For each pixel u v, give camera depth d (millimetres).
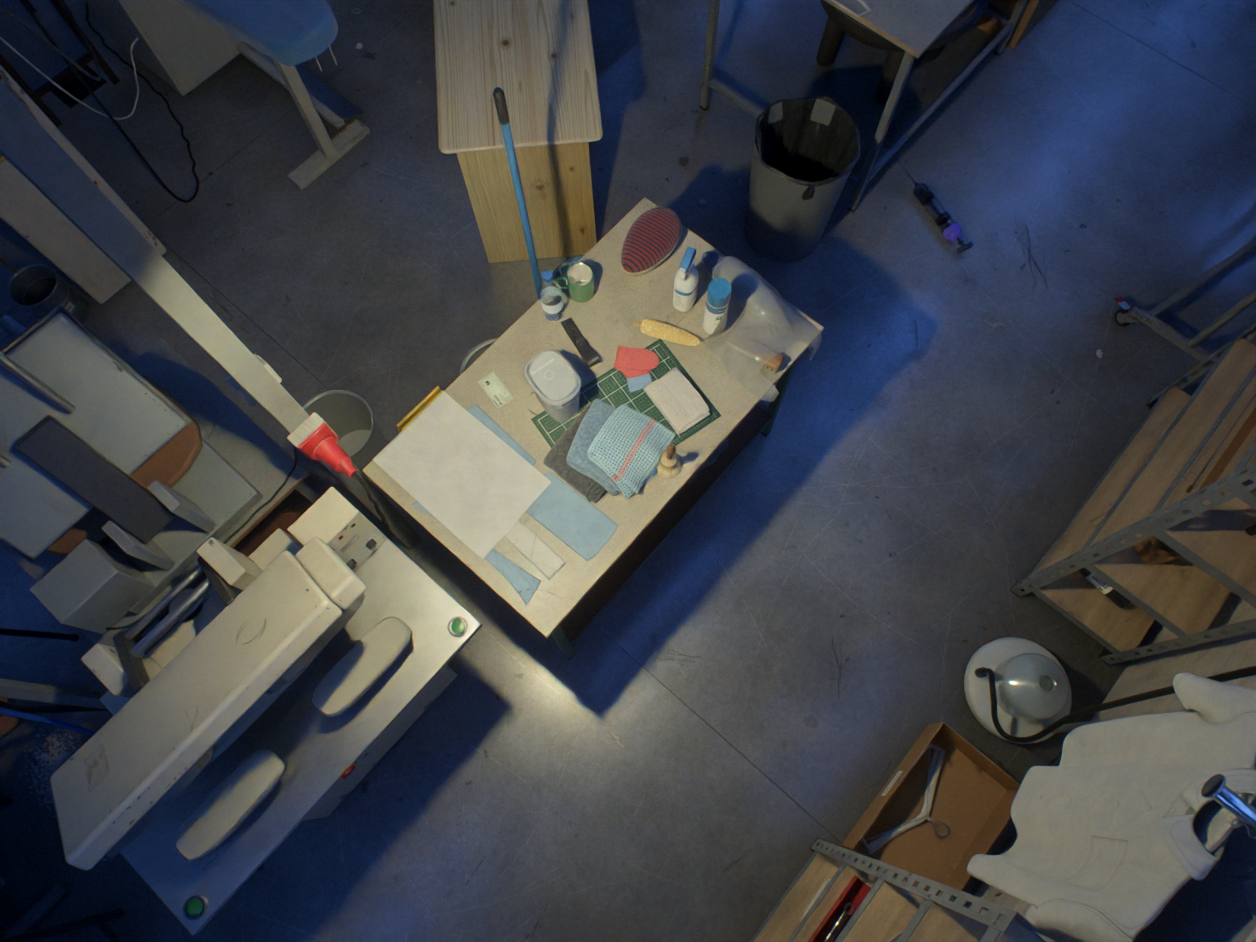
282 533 2371
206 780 2134
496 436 2444
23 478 2068
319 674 2219
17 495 2070
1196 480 2320
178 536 2367
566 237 3474
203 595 2125
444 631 2256
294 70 3299
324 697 2108
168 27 3581
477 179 3088
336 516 2096
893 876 1949
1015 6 3808
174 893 2050
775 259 3577
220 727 1771
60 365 2053
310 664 2228
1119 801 1669
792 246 3467
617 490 2372
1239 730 1510
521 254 3551
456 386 2497
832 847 2594
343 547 2156
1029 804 2008
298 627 1818
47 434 2035
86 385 2094
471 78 2987
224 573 2099
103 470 2121
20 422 2037
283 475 2490
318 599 1848
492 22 3071
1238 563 2244
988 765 2829
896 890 1986
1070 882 1652
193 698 1819
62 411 2079
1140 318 3364
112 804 1712
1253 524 2275
